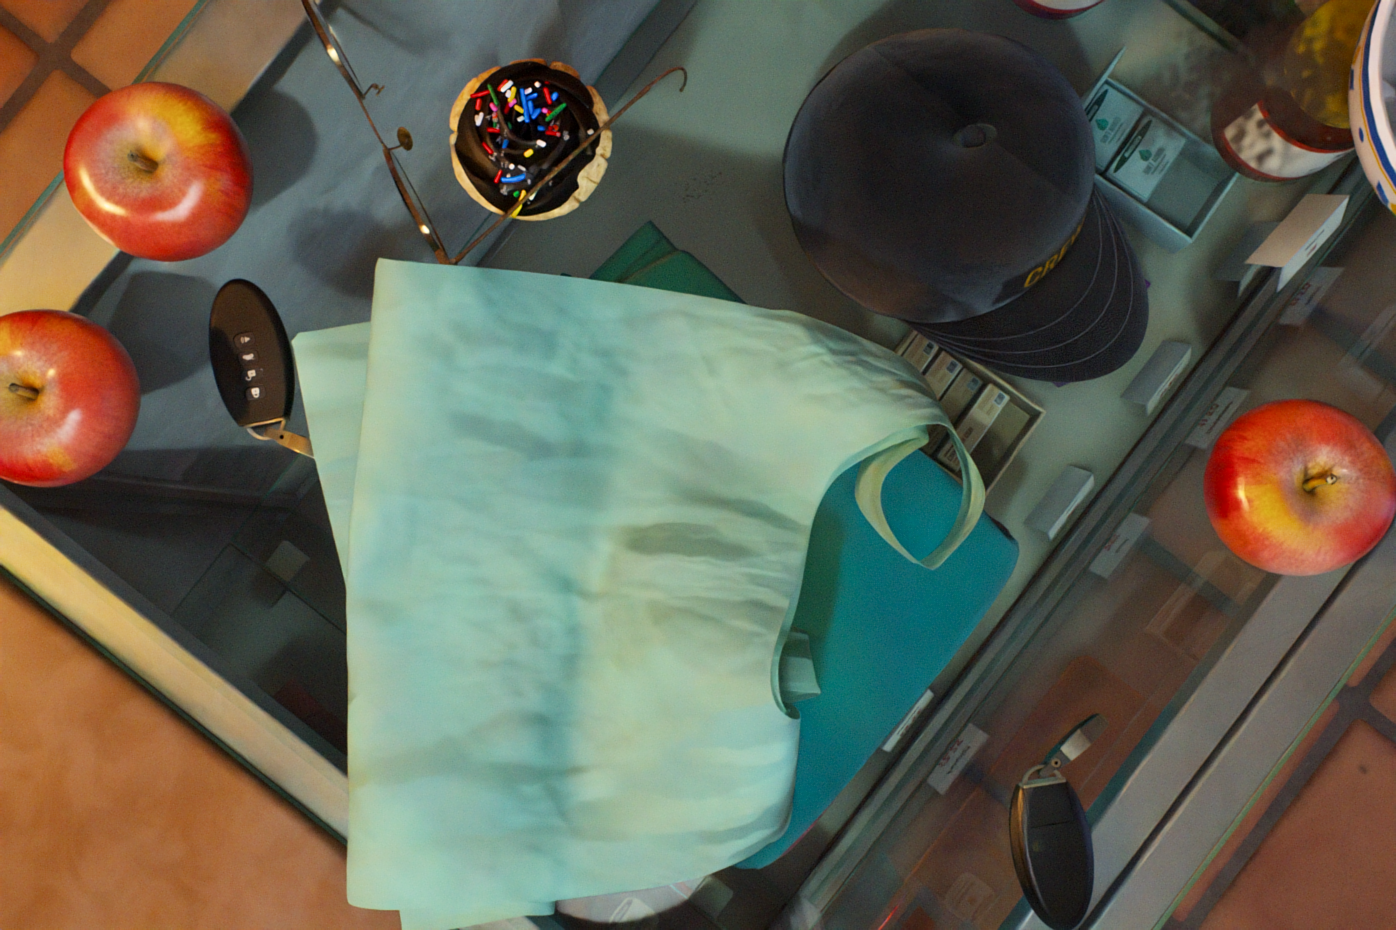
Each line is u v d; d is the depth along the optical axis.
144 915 0.570
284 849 0.571
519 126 0.569
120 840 0.572
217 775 0.573
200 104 0.531
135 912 0.570
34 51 1.526
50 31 1.524
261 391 0.569
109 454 0.540
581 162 0.570
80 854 0.571
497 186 0.566
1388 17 0.519
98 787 0.573
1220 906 1.481
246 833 0.572
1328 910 1.479
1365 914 1.479
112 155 0.525
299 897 0.570
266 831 0.572
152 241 0.531
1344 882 1.481
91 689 0.574
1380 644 1.494
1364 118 0.529
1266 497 0.520
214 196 0.530
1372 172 0.539
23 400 0.528
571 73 0.578
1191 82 0.587
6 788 0.572
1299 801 1.486
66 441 0.522
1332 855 1.482
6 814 0.572
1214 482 0.536
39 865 0.571
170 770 0.573
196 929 0.570
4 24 1.529
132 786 0.573
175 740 0.573
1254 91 0.586
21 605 0.577
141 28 1.524
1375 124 0.519
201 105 0.532
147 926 0.570
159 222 0.527
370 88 0.561
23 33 1.528
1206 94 0.586
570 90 0.568
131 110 0.525
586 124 0.568
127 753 0.573
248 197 0.548
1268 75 0.587
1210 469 0.541
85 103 1.521
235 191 0.537
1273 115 0.586
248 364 0.569
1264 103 0.586
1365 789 1.486
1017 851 0.564
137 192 0.525
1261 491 0.521
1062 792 0.561
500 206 0.572
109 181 0.525
